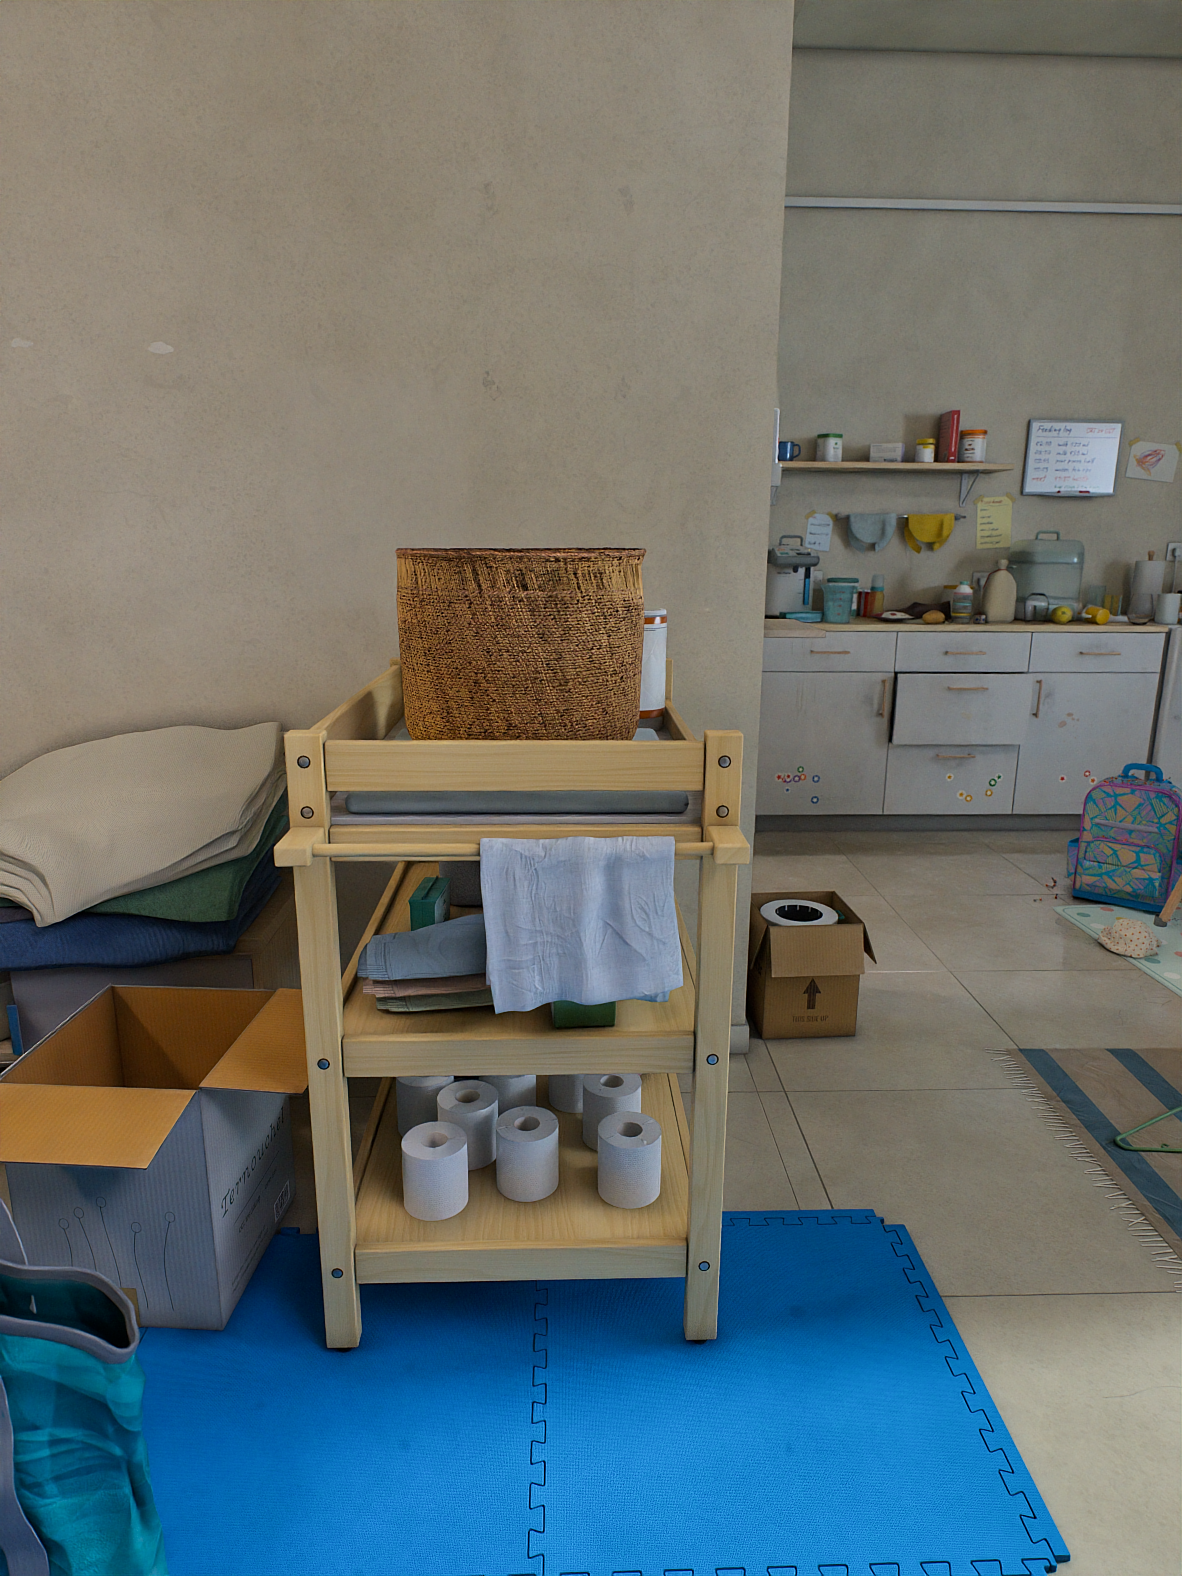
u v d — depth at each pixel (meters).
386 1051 1.322
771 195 1.868
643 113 1.827
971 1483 1.242
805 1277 1.587
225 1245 1.473
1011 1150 1.939
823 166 3.837
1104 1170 1.880
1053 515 4.191
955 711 3.842
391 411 1.937
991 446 4.113
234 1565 1.136
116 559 1.986
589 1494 1.224
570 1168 1.600
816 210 3.873
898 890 3.376
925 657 3.841
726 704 2.102
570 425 1.955
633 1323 1.491
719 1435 1.306
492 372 1.926
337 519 1.982
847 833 4.028
